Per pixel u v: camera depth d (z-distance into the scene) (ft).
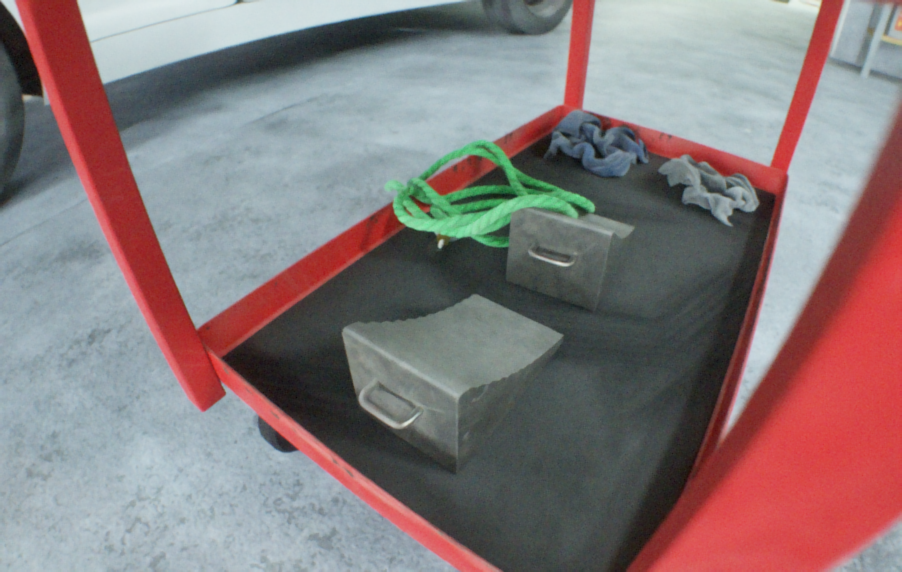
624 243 1.783
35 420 1.738
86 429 1.727
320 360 1.448
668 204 2.176
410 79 5.205
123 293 2.402
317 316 1.596
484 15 8.724
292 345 1.494
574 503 1.098
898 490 0.193
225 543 1.427
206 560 1.376
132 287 1.079
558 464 1.182
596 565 0.979
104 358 2.035
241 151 3.787
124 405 1.835
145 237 1.020
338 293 1.685
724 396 1.317
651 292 1.690
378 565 1.404
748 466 0.250
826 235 2.871
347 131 4.025
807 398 0.206
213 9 3.899
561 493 1.120
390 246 1.900
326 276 1.751
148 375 1.968
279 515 1.519
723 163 2.421
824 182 3.506
